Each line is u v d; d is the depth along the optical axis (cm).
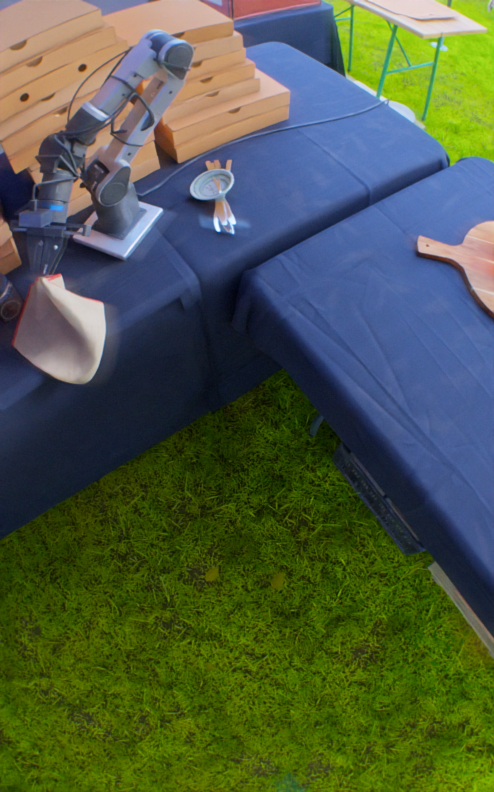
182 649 130.3
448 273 90.9
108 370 97.7
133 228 94.1
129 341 94.7
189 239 94.6
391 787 107.2
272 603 135.8
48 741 116.1
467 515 72.7
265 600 134.1
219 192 96.5
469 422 78.8
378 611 133.0
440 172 103.2
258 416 156.9
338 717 119.9
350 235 94.5
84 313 82.5
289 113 111.4
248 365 132.3
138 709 121.1
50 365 84.4
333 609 132.5
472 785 103.8
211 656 129.8
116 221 90.4
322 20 149.1
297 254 92.6
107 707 122.3
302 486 148.0
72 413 102.3
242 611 135.3
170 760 115.4
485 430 78.2
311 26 149.7
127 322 88.7
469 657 125.0
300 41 154.4
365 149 105.5
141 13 85.7
